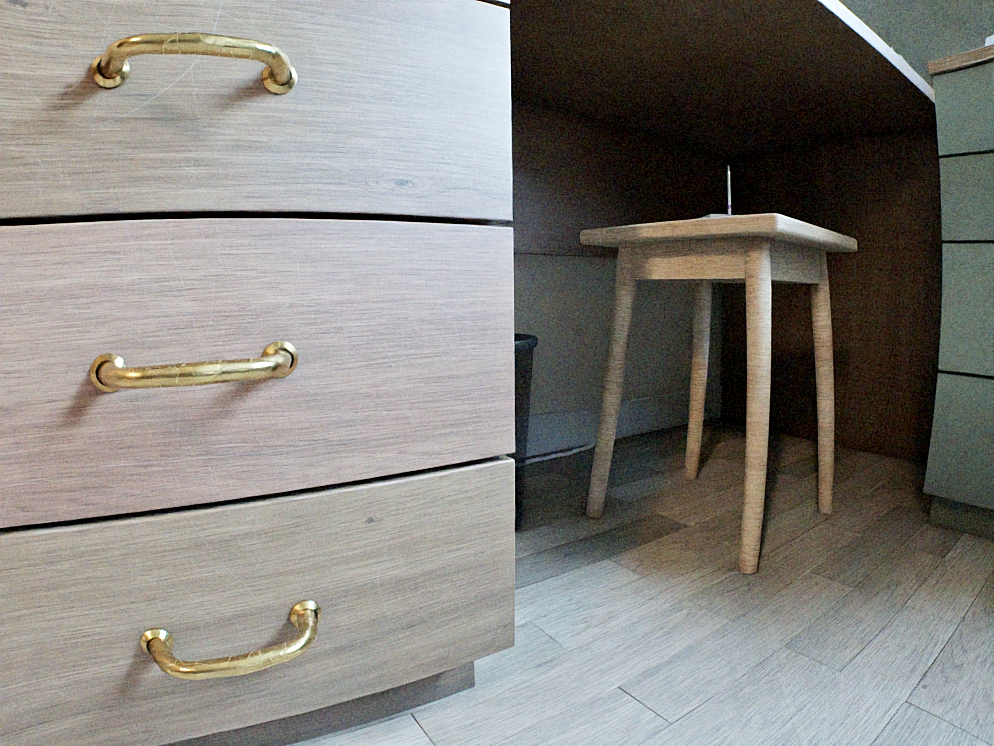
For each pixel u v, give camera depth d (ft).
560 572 2.327
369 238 1.094
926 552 2.159
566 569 2.353
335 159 1.038
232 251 0.958
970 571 1.920
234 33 0.896
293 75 0.957
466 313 1.228
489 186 1.223
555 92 3.241
